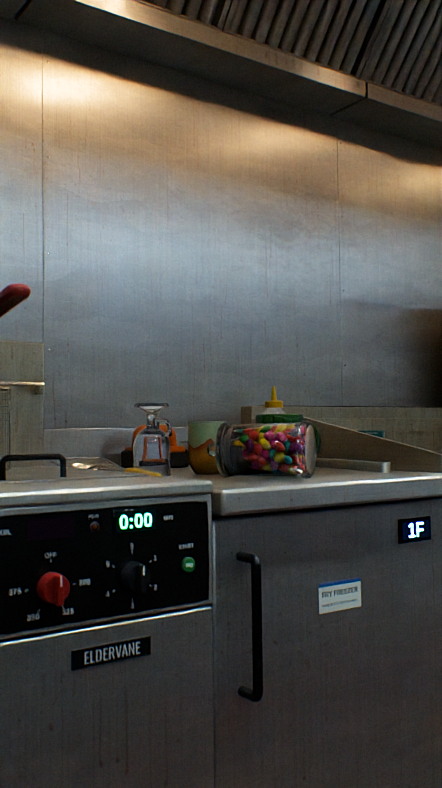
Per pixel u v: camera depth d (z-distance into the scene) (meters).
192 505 1.143
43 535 1.008
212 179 2.292
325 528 1.337
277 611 1.268
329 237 2.554
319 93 2.404
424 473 1.525
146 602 1.091
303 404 2.453
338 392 2.542
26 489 1.036
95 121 2.080
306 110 2.522
